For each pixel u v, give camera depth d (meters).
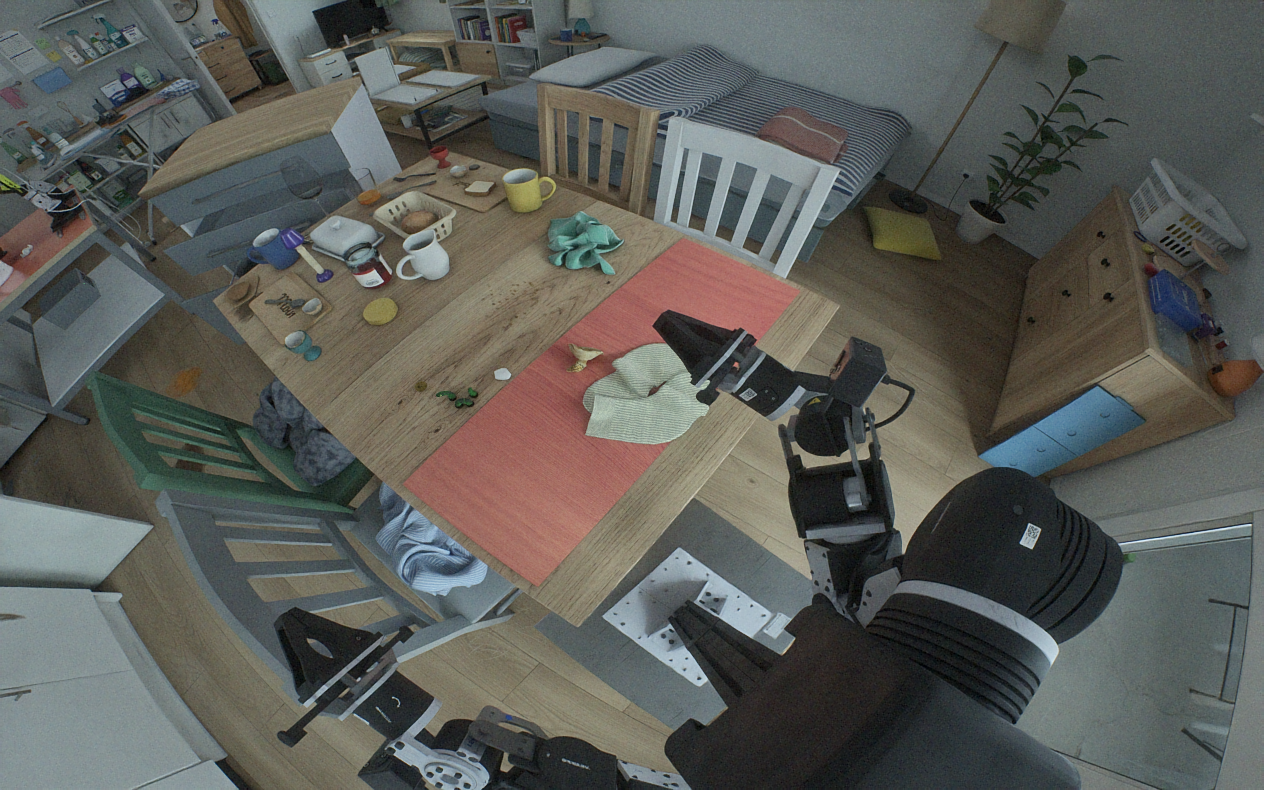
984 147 1.770
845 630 0.192
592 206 0.934
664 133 1.600
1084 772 0.491
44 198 0.904
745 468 1.418
